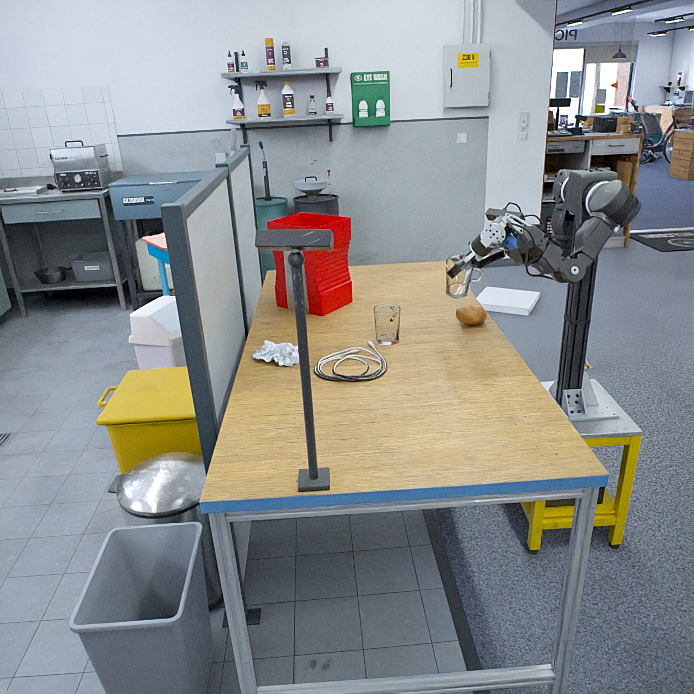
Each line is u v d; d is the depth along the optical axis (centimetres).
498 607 179.2
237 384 152.5
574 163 554.0
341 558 201.4
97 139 453.3
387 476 113.4
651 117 1252.7
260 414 137.6
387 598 184.4
